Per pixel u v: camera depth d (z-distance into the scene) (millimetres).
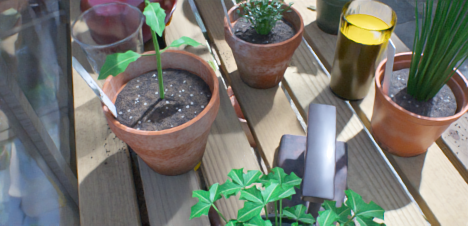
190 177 485
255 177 270
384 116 457
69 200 618
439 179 470
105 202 465
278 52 501
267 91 579
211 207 911
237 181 268
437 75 410
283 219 336
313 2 728
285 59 527
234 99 1129
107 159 507
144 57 460
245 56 511
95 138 531
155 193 472
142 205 1343
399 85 464
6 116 456
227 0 741
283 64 537
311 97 568
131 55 379
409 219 437
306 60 621
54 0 2235
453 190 459
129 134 387
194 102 430
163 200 465
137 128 411
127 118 420
